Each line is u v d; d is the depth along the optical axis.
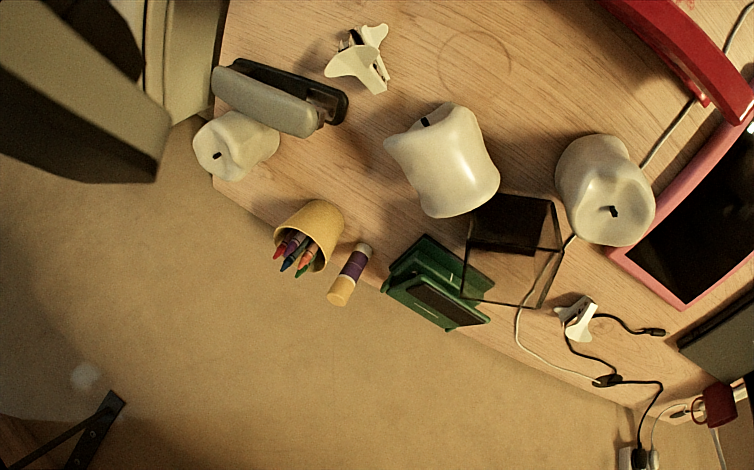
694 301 0.246
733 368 0.278
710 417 0.316
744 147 0.133
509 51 0.191
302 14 0.211
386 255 0.378
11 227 0.181
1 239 0.162
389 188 0.310
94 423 0.154
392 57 0.221
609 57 0.164
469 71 0.211
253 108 0.225
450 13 0.185
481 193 0.206
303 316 0.373
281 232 0.330
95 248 0.267
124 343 0.231
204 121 0.508
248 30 0.230
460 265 0.338
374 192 0.319
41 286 0.189
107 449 0.148
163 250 0.326
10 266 0.162
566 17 0.158
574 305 0.329
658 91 0.161
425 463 0.305
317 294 0.403
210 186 0.426
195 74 0.329
